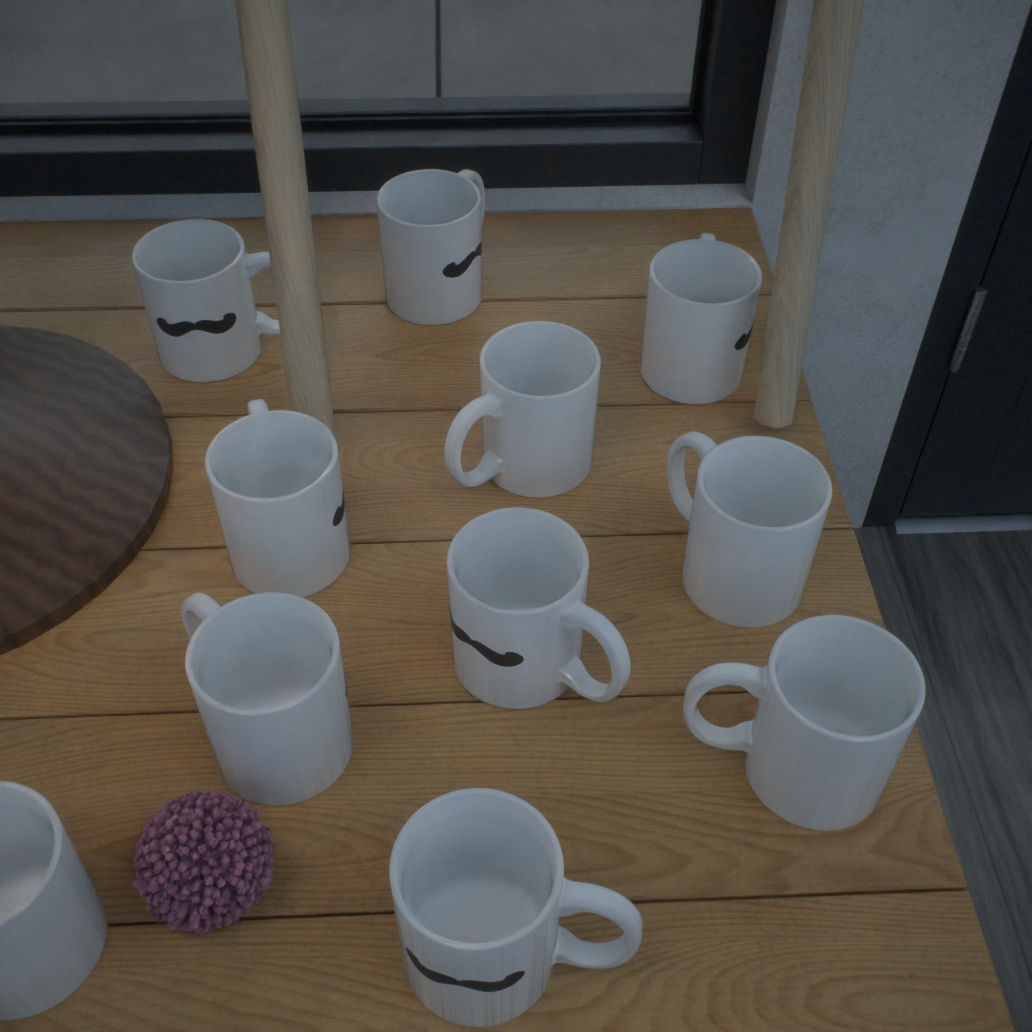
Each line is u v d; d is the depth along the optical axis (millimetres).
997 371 1289
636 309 1014
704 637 783
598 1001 625
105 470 851
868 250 1165
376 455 894
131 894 662
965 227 1151
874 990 630
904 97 1050
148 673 761
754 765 695
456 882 655
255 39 710
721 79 1066
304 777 683
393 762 719
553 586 763
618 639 684
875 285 1195
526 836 608
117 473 852
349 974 633
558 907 572
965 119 1068
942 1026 618
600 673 763
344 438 906
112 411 894
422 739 730
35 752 722
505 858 638
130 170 1103
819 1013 622
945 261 1178
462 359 969
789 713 634
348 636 781
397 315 1004
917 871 675
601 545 836
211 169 1106
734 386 938
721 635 784
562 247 1073
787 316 840
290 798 693
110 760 718
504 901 652
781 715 642
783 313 840
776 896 668
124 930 648
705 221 1102
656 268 905
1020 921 1127
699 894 665
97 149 1091
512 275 1045
